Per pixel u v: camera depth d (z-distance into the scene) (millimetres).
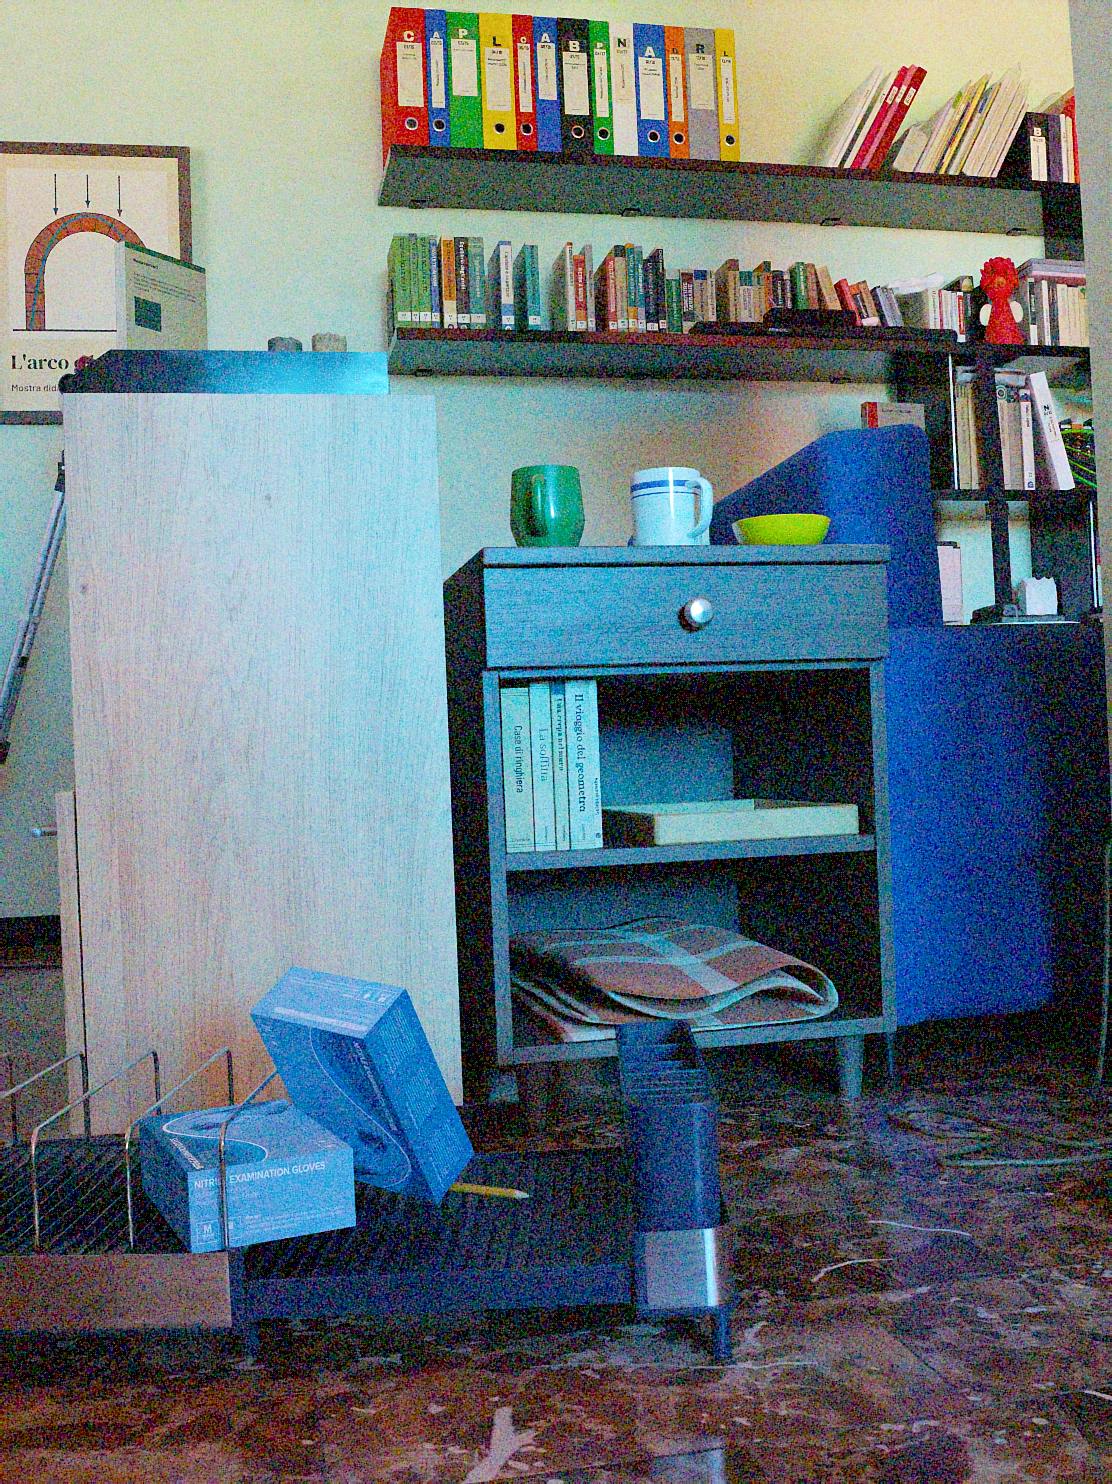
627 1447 863
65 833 1457
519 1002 1850
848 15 4009
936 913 1872
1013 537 4093
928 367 3834
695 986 1655
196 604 1485
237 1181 992
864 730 1703
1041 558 4050
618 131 3558
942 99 4066
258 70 3667
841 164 3739
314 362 1585
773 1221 1271
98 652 1465
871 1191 1343
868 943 1713
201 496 1488
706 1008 1654
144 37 3608
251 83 3663
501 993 1587
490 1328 1056
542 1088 1622
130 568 1472
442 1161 1149
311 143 3693
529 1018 1765
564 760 1645
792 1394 925
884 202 3828
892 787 1863
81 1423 917
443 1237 1093
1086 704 1922
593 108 3548
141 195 3584
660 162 3554
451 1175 1160
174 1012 1476
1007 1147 1465
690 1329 1039
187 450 1485
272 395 1504
